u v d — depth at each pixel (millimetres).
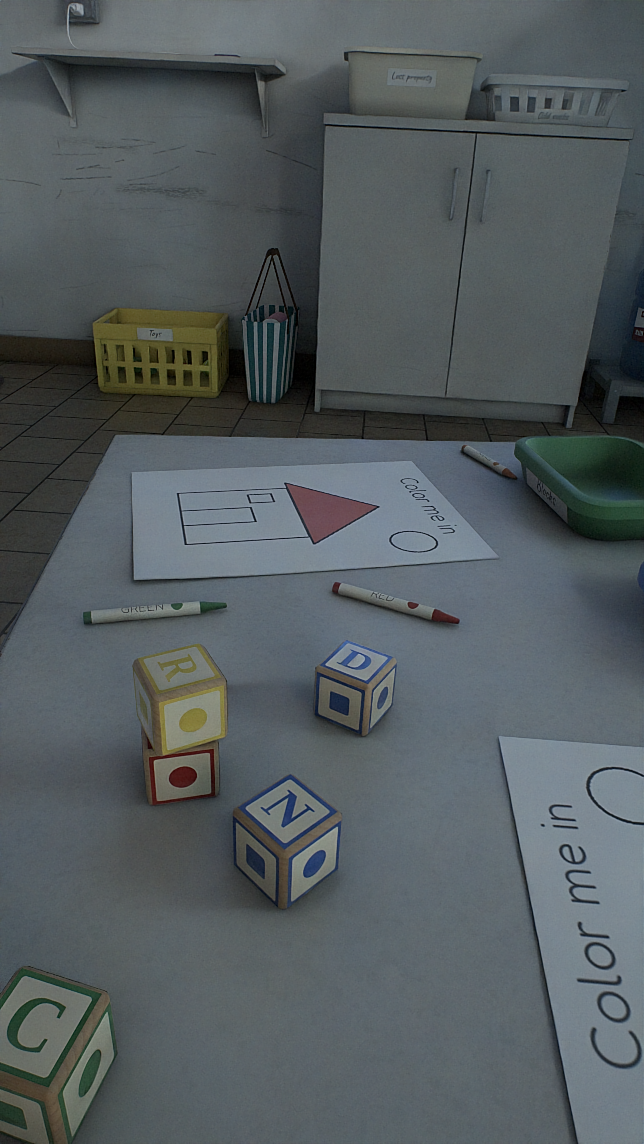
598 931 311
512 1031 275
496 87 2206
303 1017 276
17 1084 221
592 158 2200
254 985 285
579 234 2294
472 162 2225
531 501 709
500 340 2453
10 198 2757
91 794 365
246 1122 245
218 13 2459
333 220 2320
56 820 350
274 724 416
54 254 2837
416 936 306
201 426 2426
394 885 327
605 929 312
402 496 703
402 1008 280
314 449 808
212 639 486
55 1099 221
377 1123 246
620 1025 277
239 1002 279
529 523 665
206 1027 271
